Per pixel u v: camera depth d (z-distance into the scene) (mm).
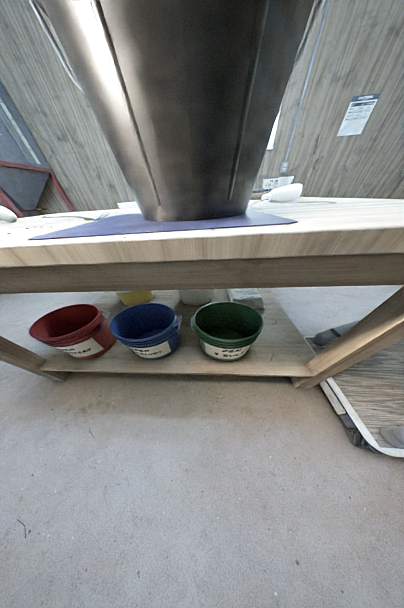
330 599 351
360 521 430
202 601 357
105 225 291
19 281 289
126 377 820
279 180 1587
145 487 503
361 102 1443
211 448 571
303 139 1635
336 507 451
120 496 491
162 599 362
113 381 806
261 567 385
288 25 150
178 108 168
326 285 264
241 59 150
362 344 404
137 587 374
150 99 166
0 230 344
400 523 424
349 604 346
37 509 480
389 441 461
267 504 462
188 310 980
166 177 222
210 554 403
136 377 817
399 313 325
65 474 539
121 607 357
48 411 707
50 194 2116
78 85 245
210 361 672
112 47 146
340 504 455
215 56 145
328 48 1257
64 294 1619
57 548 423
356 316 1094
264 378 772
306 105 1471
